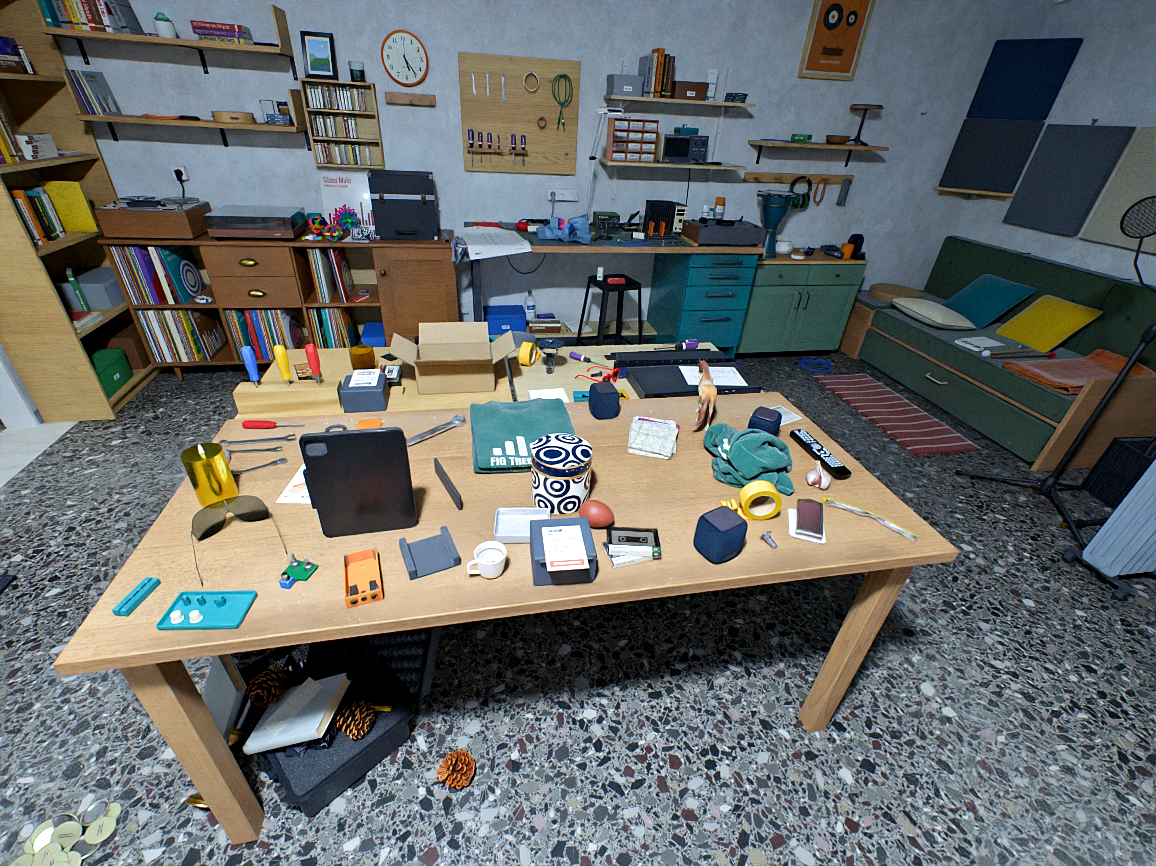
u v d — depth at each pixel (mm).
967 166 3810
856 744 1558
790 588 2059
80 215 2729
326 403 1553
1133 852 1369
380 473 1035
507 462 1289
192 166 3013
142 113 2852
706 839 1335
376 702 1467
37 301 2490
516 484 1273
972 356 3162
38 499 2281
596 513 1121
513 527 1139
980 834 1381
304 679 1512
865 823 1385
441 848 1291
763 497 1279
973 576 2168
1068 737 1614
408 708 1452
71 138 2806
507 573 1030
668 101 3114
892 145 3728
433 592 982
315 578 996
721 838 1339
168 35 2579
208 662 1676
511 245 2907
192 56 2771
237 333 3143
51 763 1414
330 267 3234
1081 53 3313
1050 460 2824
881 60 3425
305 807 1292
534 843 1309
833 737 1571
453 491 1179
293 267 2983
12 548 2041
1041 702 1707
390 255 3043
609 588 1011
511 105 3128
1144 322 2965
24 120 2735
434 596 974
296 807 1350
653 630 1859
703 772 1468
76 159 2696
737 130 3474
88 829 1282
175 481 2427
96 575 1948
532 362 1946
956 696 1707
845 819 1391
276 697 1436
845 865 1306
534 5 2929
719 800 1411
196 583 974
